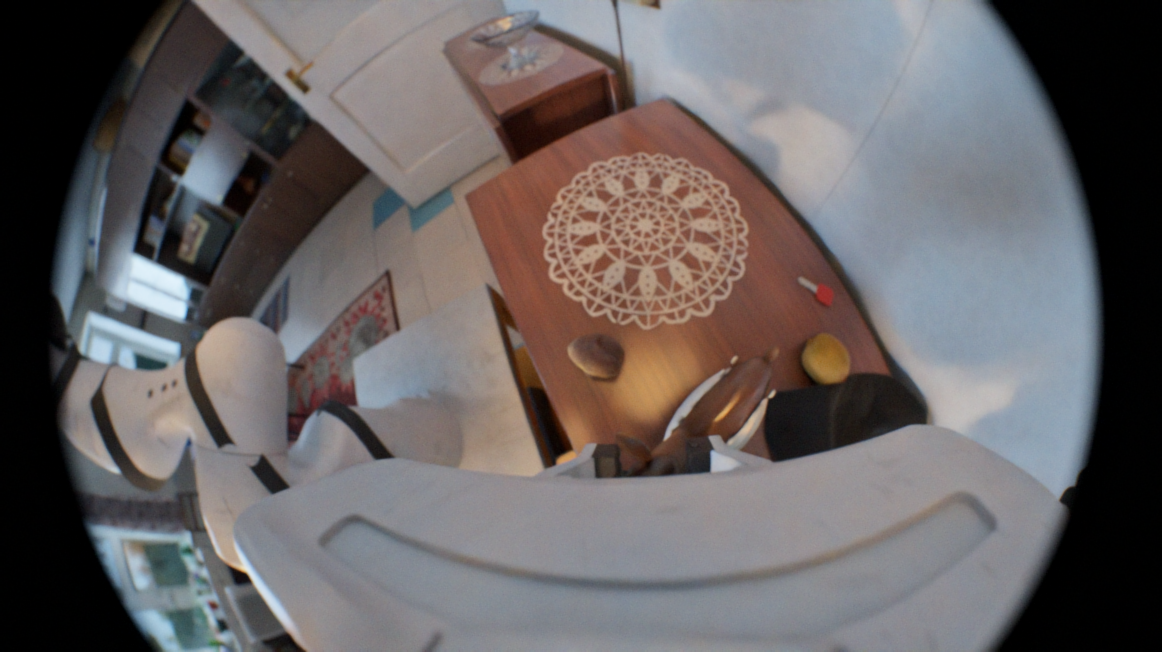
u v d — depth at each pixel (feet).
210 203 3.559
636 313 1.017
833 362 0.691
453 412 1.530
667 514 0.173
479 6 2.161
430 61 2.625
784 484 0.167
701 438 0.357
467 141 4.128
